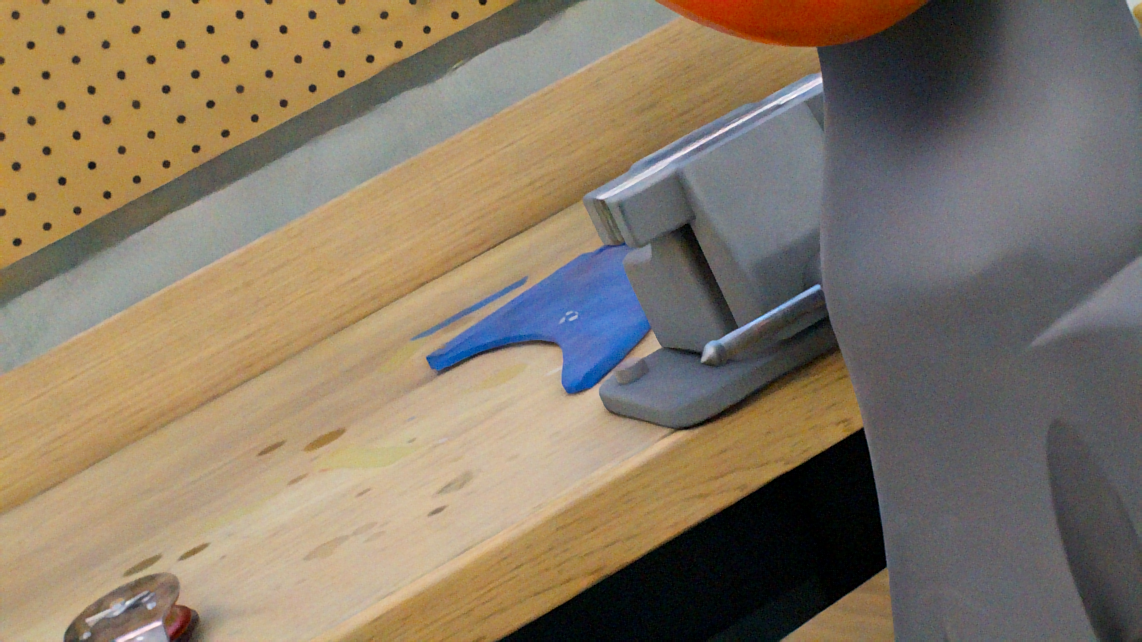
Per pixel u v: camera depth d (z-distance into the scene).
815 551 2.126
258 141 2.027
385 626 1.296
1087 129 1.074
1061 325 1.058
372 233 2.029
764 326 1.266
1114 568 1.080
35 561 1.750
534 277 1.881
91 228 1.990
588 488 1.329
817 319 1.301
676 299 1.392
